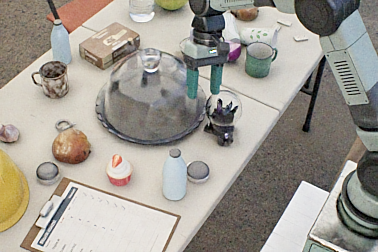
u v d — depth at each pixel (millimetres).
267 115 1604
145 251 1270
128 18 1913
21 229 1300
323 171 2442
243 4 1131
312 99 2468
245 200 2318
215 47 1284
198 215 1354
